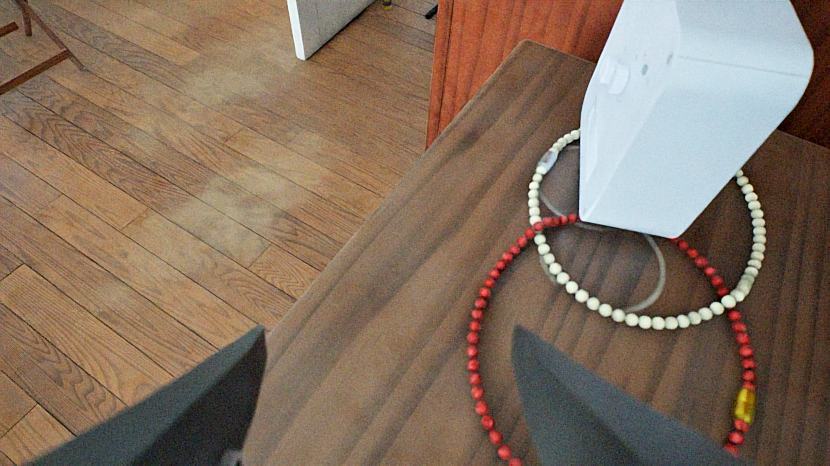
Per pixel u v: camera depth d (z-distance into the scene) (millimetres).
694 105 185
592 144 270
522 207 274
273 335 225
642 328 233
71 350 1153
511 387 214
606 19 417
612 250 259
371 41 1937
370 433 201
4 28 1761
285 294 1261
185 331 1191
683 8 186
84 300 1231
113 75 1757
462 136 307
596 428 83
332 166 1532
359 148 1583
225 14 2013
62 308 1216
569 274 249
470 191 280
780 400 215
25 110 1633
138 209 1406
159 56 1834
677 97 184
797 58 171
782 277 253
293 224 1393
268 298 1252
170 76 1765
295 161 1539
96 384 1109
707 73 176
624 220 244
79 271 1279
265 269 1302
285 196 1453
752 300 244
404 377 215
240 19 1996
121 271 1283
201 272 1290
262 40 1916
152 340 1175
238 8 2043
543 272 249
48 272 1274
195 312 1222
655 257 257
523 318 234
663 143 202
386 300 237
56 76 1742
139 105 1667
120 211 1399
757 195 286
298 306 234
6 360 1134
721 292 241
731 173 206
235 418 103
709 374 221
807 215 278
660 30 197
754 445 203
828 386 219
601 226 268
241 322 1210
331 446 197
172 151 1545
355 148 1582
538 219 263
